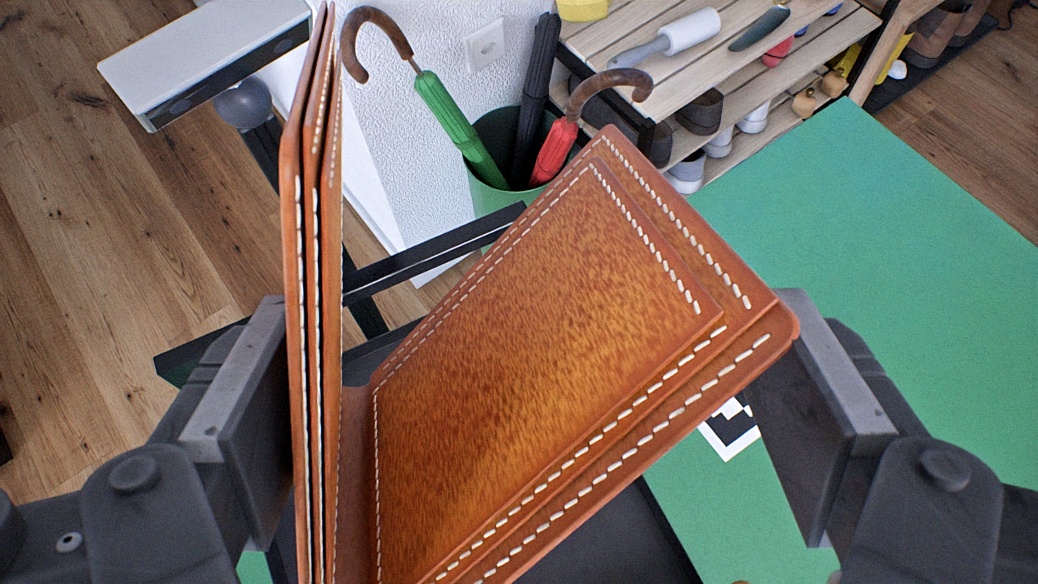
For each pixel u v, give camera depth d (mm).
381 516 154
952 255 841
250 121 331
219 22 295
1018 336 790
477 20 1205
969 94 1939
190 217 1876
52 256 1840
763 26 1244
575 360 130
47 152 2006
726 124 1377
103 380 1669
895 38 1543
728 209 887
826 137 931
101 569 68
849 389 90
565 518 115
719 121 1347
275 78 1782
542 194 180
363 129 1227
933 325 801
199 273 1794
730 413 765
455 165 1479
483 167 1336
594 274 140
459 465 141
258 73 2033
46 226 1886
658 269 125
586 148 175
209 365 105
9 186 1955
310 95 87
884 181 895
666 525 403
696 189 1520
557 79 1481
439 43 1189
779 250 856
